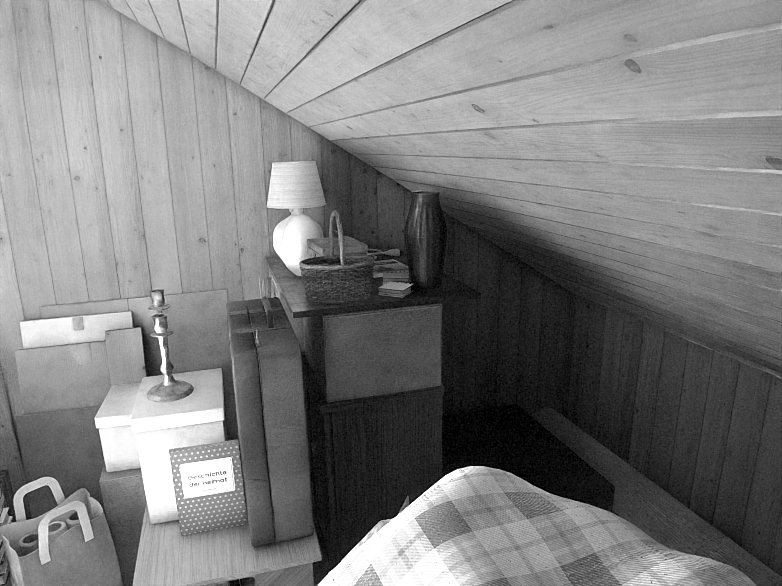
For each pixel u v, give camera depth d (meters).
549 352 2.659
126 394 1.799
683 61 0.437
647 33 0.428
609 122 0.627
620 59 0.488
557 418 2.506
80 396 1.987
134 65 1.866
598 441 2.514
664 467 2.121
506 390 2.639
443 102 0.897
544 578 0.489
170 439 1.349
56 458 1.970
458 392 2.563
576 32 0.484
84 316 1.982
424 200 1.527
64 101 1.830
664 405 2.097
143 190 1.971
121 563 1.730
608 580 0.489
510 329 2.563
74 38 1.793
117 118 1.890
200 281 2.107
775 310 0.970
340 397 1.494
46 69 1.791
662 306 1.596
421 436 1.604
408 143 1.365
